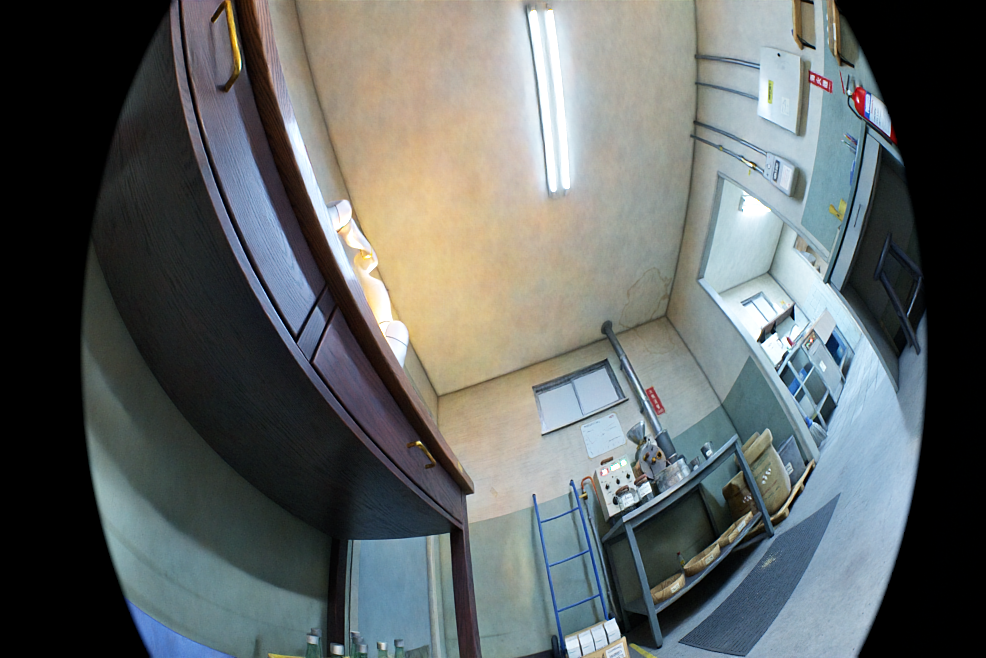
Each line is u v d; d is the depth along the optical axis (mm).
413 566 1393
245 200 142
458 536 719
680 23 859
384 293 877
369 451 364
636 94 1308
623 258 2219
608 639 804
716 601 652
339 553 705
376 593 934
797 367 1364
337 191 1266
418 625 1162
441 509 605
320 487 433
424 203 1631
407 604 1153
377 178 1431
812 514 347
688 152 1582
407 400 510
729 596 579
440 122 1326
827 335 1071
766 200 928
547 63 1147
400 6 787
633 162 1655
